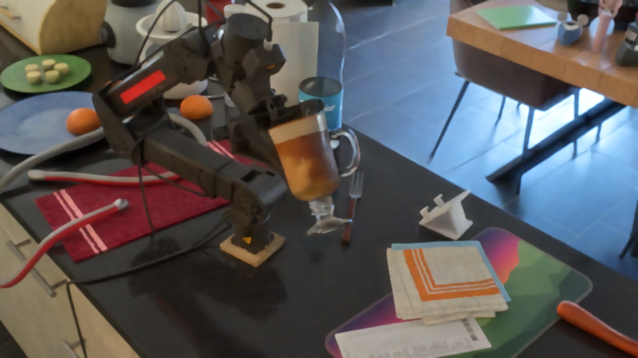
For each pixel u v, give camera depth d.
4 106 1.545
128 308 1.042
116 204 1.214
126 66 1.728
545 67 2.237
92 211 1.230
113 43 1.687
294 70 1.395
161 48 1.110
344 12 4.527
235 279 1.100
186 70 0.986
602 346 1.003
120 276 1.099
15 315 1.792
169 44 0.992
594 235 2.660
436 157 3.094
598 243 2.620
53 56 1.734
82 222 1.169
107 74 1.689
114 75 1.685
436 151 3.136
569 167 3.053
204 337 0.998
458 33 2.445
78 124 1.432
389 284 1.099
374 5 4.647
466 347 0.991
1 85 1.628
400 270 1.109
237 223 1.098
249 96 0.932
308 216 1.240
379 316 1.038
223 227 1.208
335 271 1.121
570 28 2.223
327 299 1.068
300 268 1.125
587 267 1.145
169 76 1.029
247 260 1.128
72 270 1.108
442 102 3.527
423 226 1.224
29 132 1.445
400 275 1.099
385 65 3.874
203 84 1.600
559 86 2.655
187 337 0.998
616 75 2.079
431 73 3.804
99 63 1.739
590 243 2.619
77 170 1.343
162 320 1.024
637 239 2.583
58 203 1.247
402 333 1.010
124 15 1.653
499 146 3.185
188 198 1.269
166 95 1.568
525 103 2.662
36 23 1.728
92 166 1.356
